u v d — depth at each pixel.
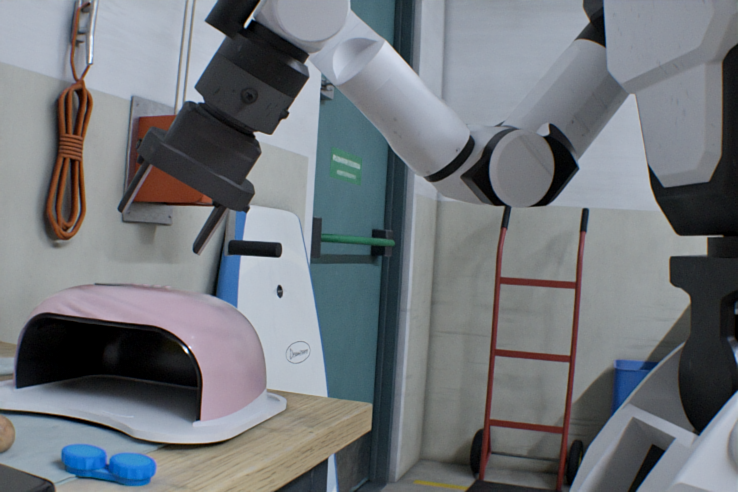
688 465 0.494
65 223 1.039
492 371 2.970
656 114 0.595
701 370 0.580
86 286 0.567
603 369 3.022
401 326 2.930
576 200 3.074
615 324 3.007
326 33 0.603
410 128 0.682
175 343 0.668
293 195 1.859
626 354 2.988
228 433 0.499
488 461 3.193
